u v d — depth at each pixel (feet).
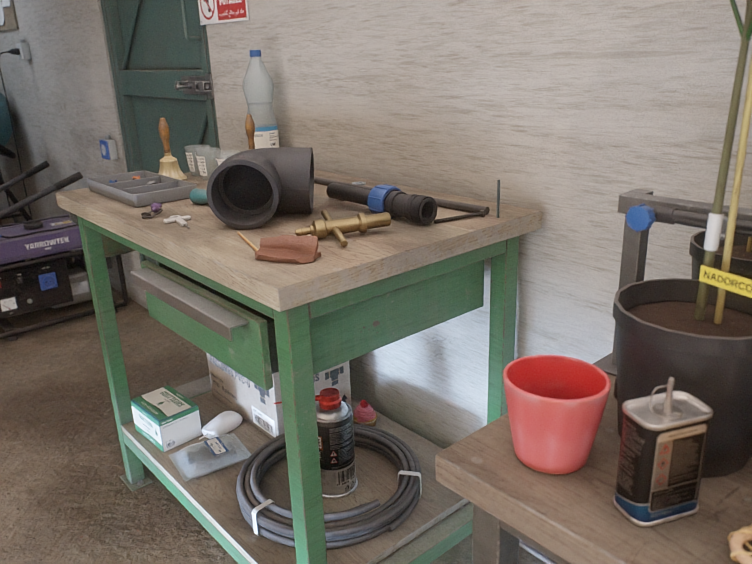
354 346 3.727
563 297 4.332
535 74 4.080
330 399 4.677
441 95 4.702
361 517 4.412
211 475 5.162
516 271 4.341
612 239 3.958
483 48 4.327
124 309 10.464
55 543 5.440
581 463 2.264
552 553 2.214
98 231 5.040
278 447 5.220
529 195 4.338
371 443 5.346
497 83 4.312
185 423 5.563
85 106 10.314
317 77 5.726
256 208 4.177
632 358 2.227
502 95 4.305
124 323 9.911
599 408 2.162
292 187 4.067
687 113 3.449
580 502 2.124
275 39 6.057
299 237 3.347
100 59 9.373
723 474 2.218
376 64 5.129
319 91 5.753
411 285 3.923
